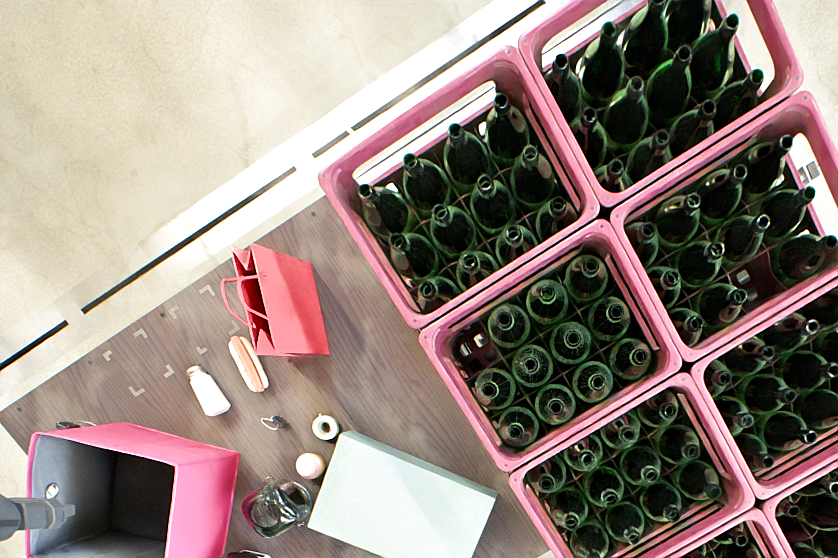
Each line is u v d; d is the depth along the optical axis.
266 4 1.914
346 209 1.185
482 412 1.424
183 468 1.363
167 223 2.048
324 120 1.995
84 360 1.539
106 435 1.421
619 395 1.428
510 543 1.695
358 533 1.569
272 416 1.589
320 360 1.561
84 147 1.986
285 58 1.950
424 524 1.571
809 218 1.365
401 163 1.296
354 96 1.983
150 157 2.000
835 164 1.176
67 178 2.005
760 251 1.434
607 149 1.363
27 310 2.094
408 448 1.623
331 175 1.147
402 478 1.540
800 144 2.068
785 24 1.983
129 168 2.005
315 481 1.634
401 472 1.537
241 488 1.630
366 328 1.548
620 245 1.195
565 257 1.352
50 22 1.903
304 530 1.664
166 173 2.013
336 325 1.543
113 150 1.991
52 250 2.054
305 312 1.459
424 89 1.986
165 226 2.050
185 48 1.933
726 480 1.442
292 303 1.407
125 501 1.612
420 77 1.977
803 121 1.192
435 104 1.140
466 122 1.282
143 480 1.603
